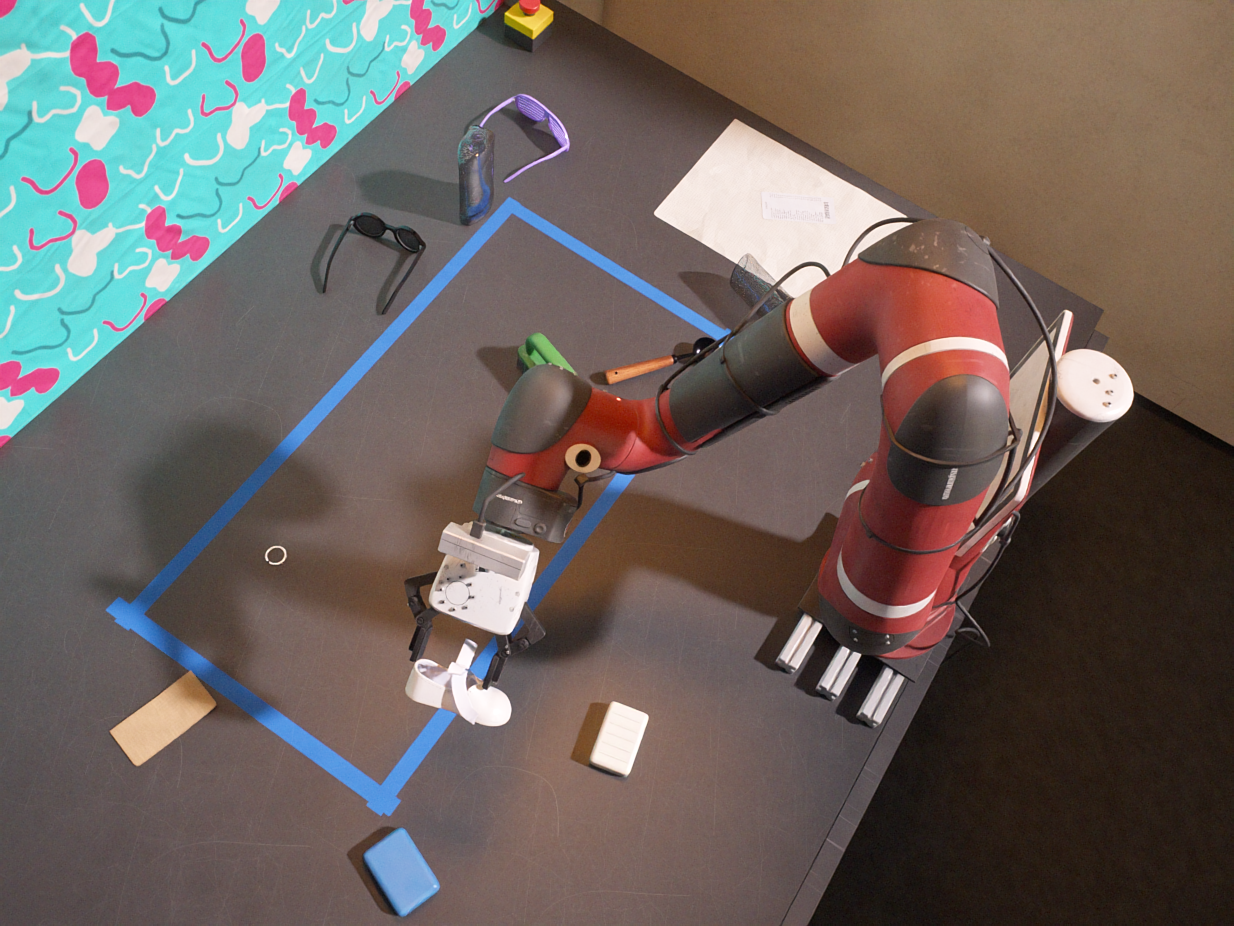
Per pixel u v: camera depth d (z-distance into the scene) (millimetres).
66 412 1594
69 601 1469
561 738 1468
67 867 1323
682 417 1134
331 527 1564
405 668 1484
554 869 1390
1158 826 2439
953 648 2572
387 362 1702
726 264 1877
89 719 1403
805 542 1650
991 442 863
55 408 1595
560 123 1908
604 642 1537
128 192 1492
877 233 1952
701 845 1427
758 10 2640
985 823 2391
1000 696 2532
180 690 1426
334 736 1431
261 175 1732
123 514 1534
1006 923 2300
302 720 1435
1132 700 2570
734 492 1674
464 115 1957
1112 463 2873
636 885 1394
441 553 1567
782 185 1975
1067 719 2527
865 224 1959
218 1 1441
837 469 1717
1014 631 2613
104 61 1331
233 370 1661
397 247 1805
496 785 1429
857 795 1487
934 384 847
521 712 1477
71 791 1362
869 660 1576
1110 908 2343
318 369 1680
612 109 2010
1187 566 2757
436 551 1568
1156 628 2666
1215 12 2074
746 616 1583
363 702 1456
